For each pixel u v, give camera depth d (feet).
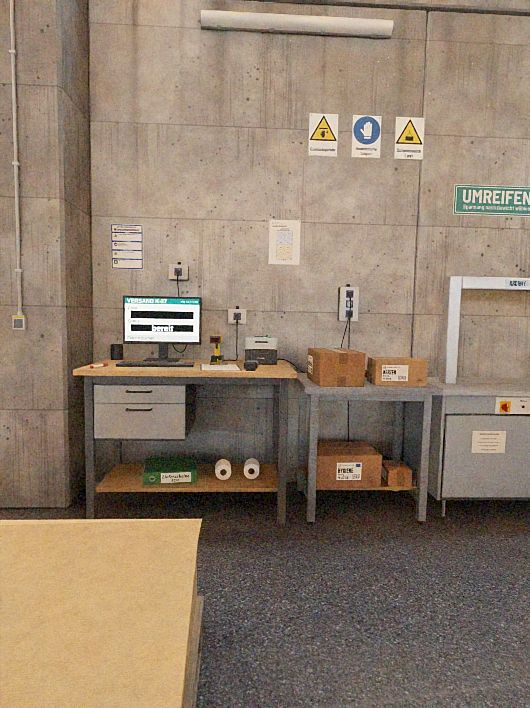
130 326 9.365
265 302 10.253
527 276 10.505
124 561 4.411
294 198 10.089
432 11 9.913
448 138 10.146
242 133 9.914
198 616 5.143
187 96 9.791
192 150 9.892
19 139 8.305
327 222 10.170
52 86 8.256
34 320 8.593
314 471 8.375
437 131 10.121
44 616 3.591
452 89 10.059
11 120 8.270
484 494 8.581
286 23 9.536
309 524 8.475
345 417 10.573
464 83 10.061
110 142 9.792
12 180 8.359
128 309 9.331
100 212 9.905
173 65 9.723
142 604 3.762
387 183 10.163
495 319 10.554
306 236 10.173
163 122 9.812
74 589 3.949
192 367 8.460
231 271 10.156
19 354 8.633
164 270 10.080
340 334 10.401
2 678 2.976
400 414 9.906
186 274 9.806
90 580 4.086
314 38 9.821
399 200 10.209
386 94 9.997
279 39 9.786
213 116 9.853
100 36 9.600
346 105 9.974
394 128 10.068
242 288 10.200
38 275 8.527
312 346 10.392
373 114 10.020
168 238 10.025
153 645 3.299
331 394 8.268
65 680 2.969
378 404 10.586
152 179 9.901
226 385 10.369
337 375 8.095
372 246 10.266
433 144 10.141
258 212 10.075
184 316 9.459
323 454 8.696
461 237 10.350
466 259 10.399
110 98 9.716
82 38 9.314
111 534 4.945
